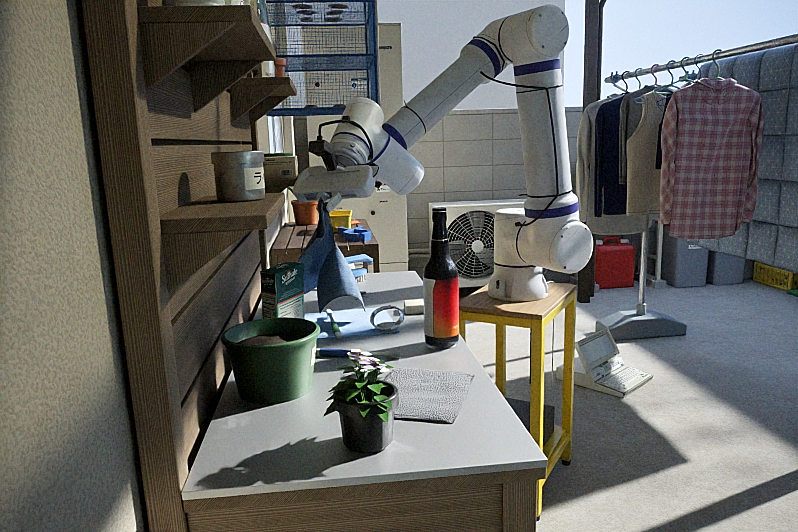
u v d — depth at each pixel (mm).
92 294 641
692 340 3597
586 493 2096
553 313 1920
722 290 4701
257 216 737
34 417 504
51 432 532
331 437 870
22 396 486
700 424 2560
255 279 1699
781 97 2690
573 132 4881
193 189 979
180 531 758
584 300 4474
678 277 4802
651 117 2866
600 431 2532
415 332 1334
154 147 768
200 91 1009
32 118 528
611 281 4854
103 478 642
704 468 2224
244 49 893
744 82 2916
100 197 678
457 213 4537
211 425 919
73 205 605
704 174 2597
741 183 2614
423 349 1224
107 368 671
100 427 642
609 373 3035
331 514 786
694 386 2946
